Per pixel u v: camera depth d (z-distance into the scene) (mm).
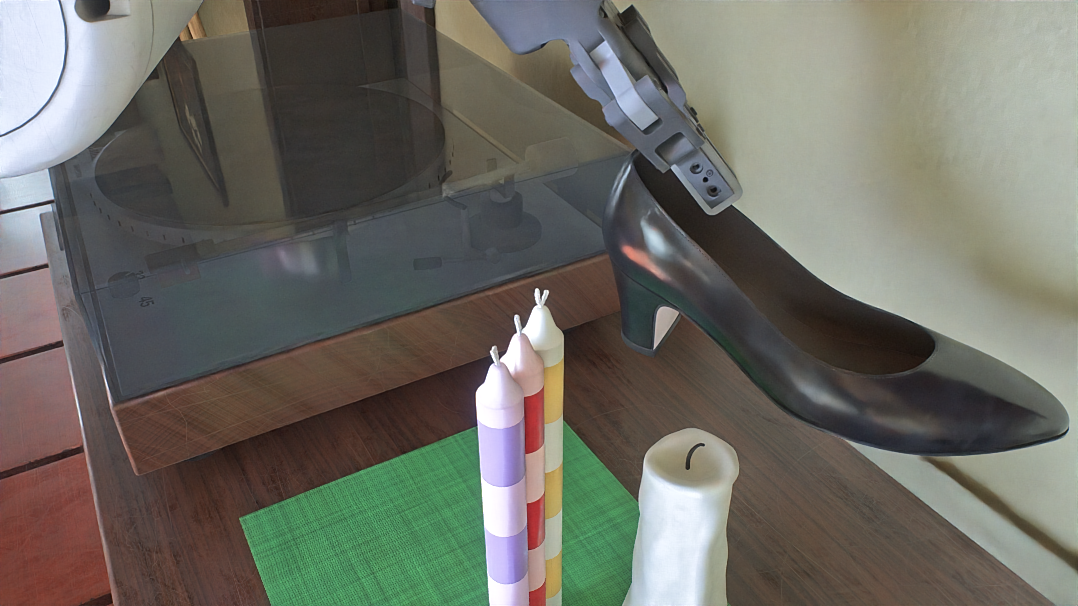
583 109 848
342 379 564
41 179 2415
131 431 506
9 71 218
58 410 1586
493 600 383
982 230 499
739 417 596
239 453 572
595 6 367
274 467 561
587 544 502
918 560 492
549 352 349
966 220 506
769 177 643
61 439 1521
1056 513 510
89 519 1365
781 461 560
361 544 504
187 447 530
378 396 619
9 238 2133
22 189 2363
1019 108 458
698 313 427
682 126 384
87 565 1289
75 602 1234
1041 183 459
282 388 544
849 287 604
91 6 222
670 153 402
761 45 611
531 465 359
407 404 612
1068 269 460
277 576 486
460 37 1051
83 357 662
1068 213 451
